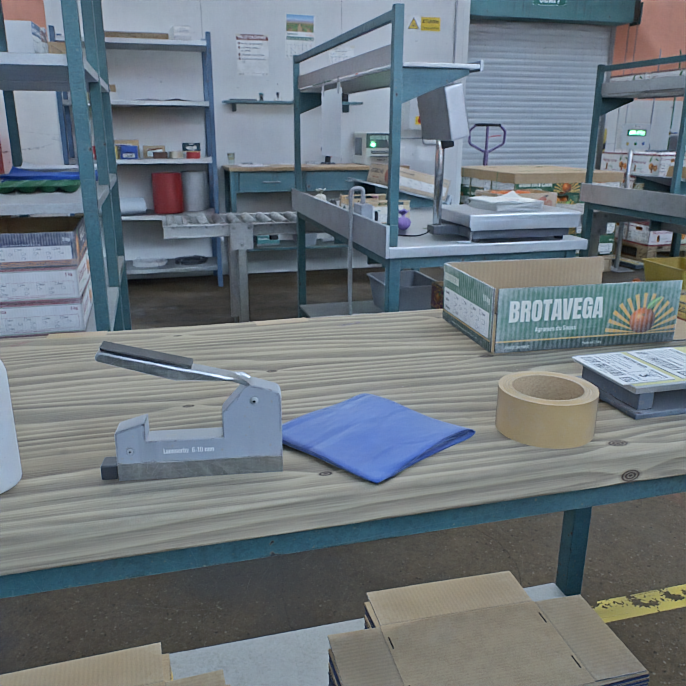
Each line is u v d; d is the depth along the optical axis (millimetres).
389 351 1011
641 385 771
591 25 9434
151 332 1102
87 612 1719
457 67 2101
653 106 10099
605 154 6421
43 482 633
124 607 1737
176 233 3560
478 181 6050
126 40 4644
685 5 9790
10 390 855
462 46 5723
